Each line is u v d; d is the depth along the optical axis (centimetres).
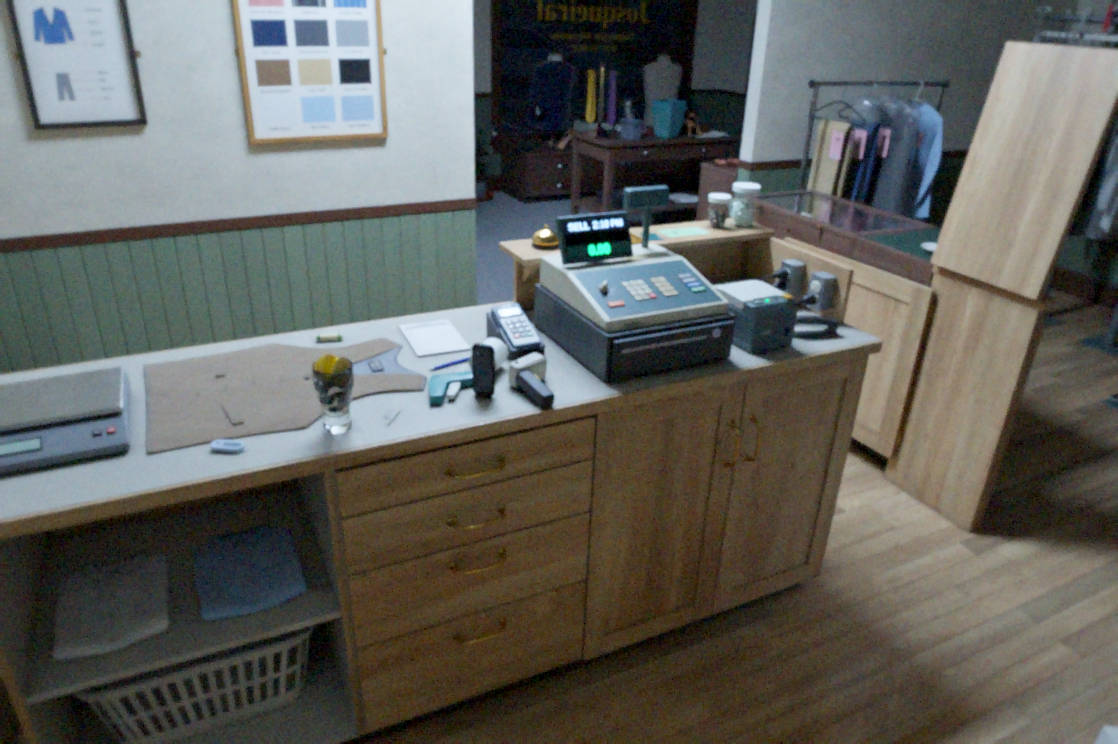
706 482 213.7
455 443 167.4
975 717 216.4
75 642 162.8
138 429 161.7
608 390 184.8
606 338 183.0
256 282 319.2
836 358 212.0
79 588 179.5
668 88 801.5
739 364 200.6
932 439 303.8
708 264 256.5
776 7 417.0
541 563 197.0
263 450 155.8
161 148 284.3
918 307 295.3
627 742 207.0
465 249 355.2
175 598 180.2
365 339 208.3
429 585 183.5
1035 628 249.2
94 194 280.4
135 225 290.7
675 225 251.9
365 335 210.7
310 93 299.2
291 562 190.6
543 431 180.0
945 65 489.4
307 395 177.0
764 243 251.9
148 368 186.9
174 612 176.0
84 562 190.3
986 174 266.6
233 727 194.2
